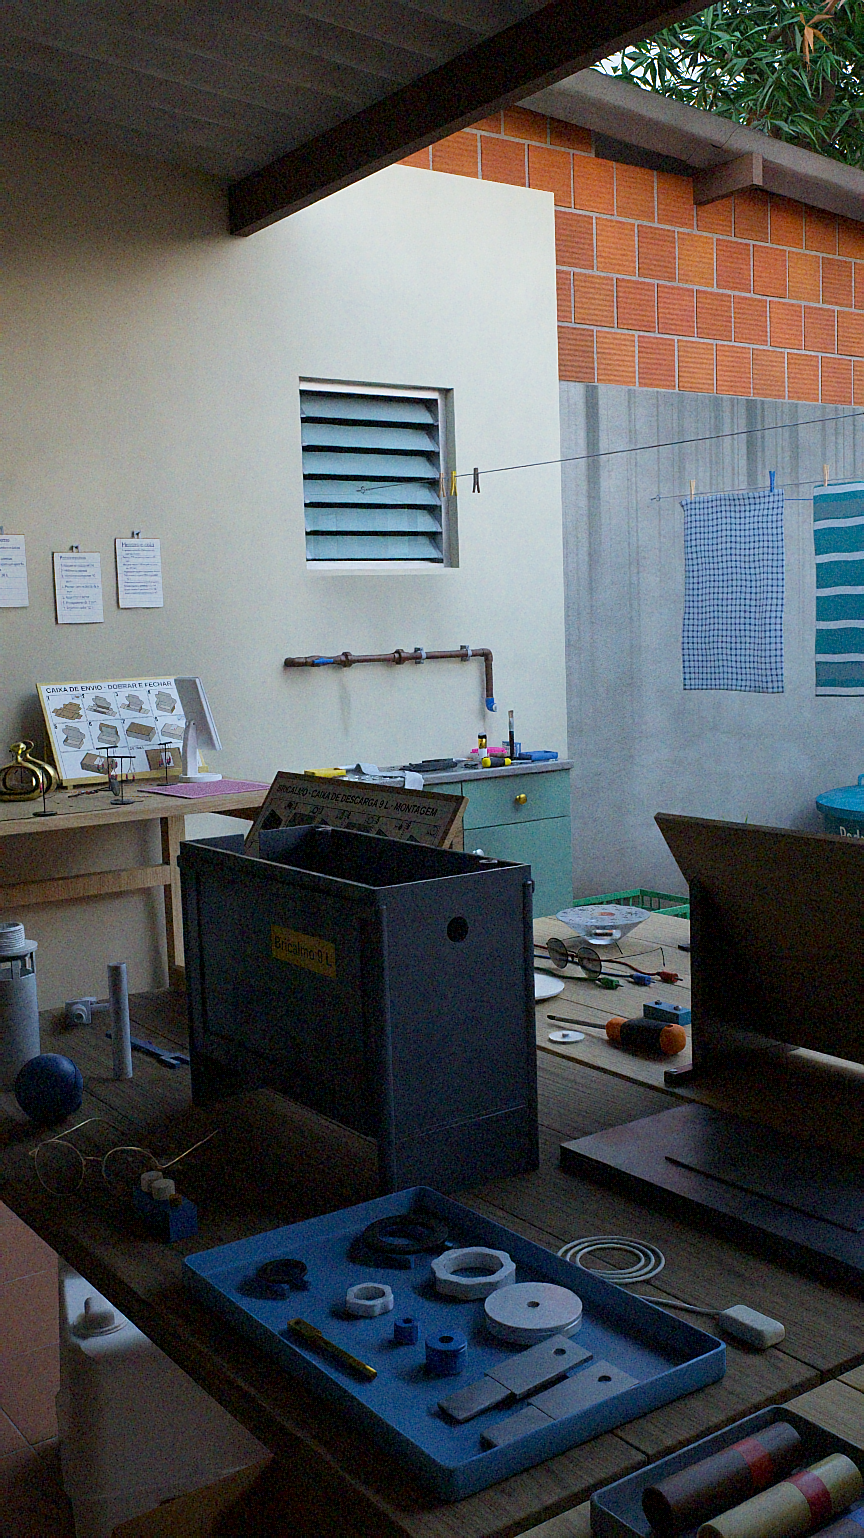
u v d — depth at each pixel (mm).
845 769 6155
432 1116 1200
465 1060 1216
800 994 1487
